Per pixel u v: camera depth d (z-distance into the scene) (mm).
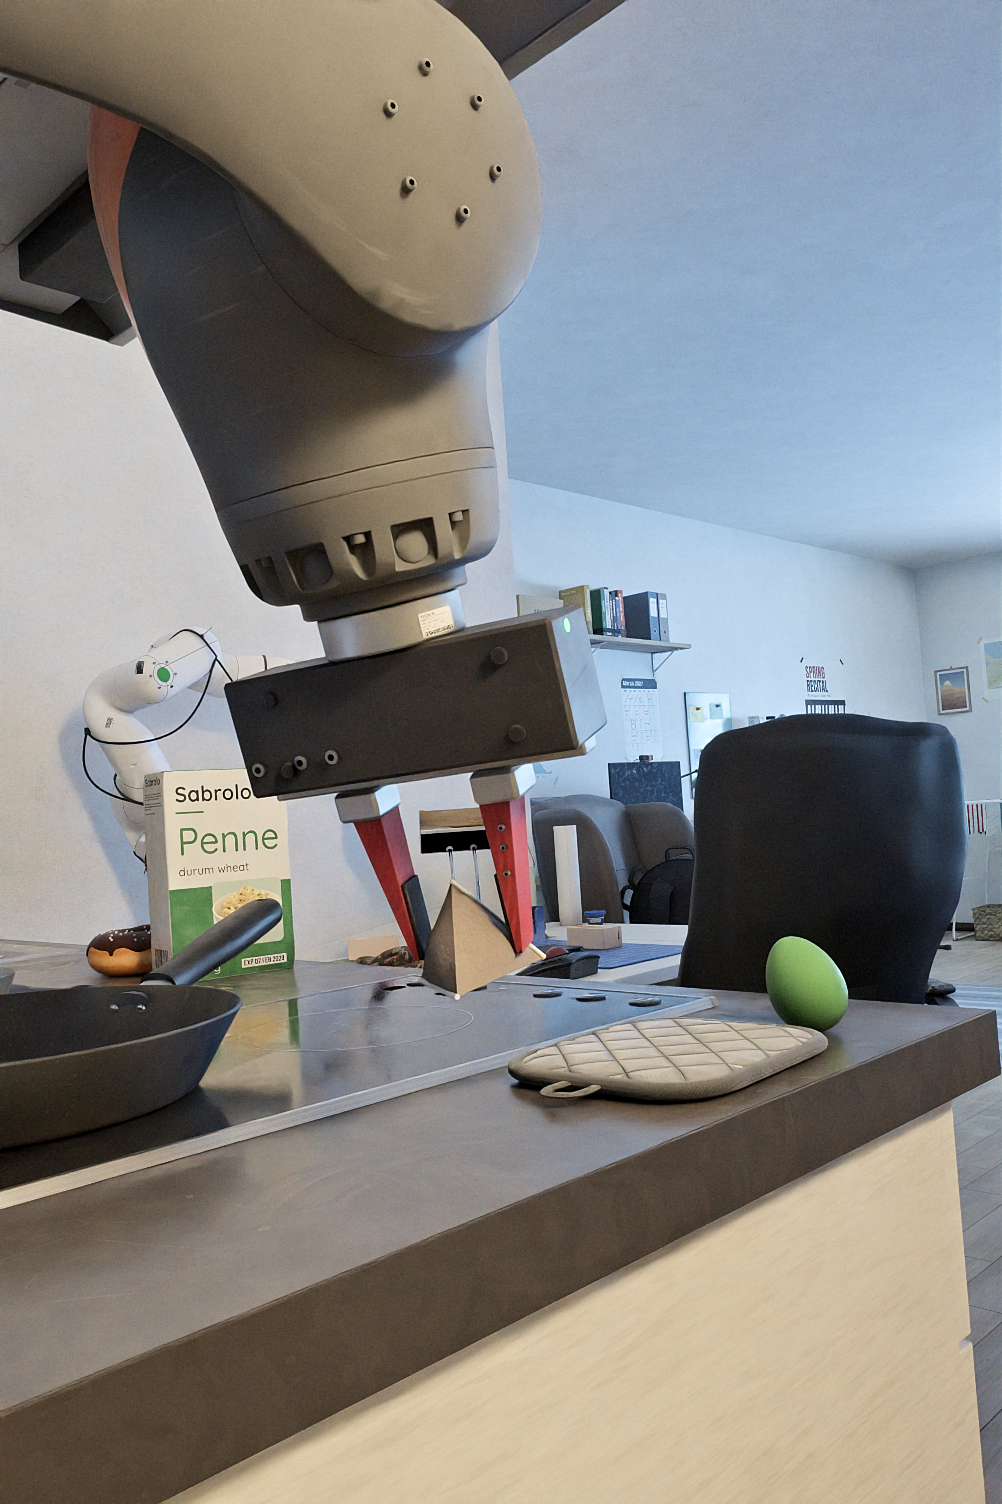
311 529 385
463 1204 398
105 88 300
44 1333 316
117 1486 291
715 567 6611
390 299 340
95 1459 287
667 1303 478
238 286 352
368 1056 635
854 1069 559
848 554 7728
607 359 4089
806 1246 554
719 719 6495
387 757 431
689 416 4753
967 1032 649
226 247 346
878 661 7903
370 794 448
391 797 460
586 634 428
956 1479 640
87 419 2291
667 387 4404
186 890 1045
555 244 3233
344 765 439
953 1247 664
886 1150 615
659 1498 465
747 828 1605
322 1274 344
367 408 374
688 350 4056
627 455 5227
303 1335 332
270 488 384
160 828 1047
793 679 7108
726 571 6686
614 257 3332
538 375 4197
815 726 1661
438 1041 665
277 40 306
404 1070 594
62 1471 282
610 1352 451
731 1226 513
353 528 383
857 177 2985
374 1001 829
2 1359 302
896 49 2477
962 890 8178
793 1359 538
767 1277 529
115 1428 292
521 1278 394
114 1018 676
